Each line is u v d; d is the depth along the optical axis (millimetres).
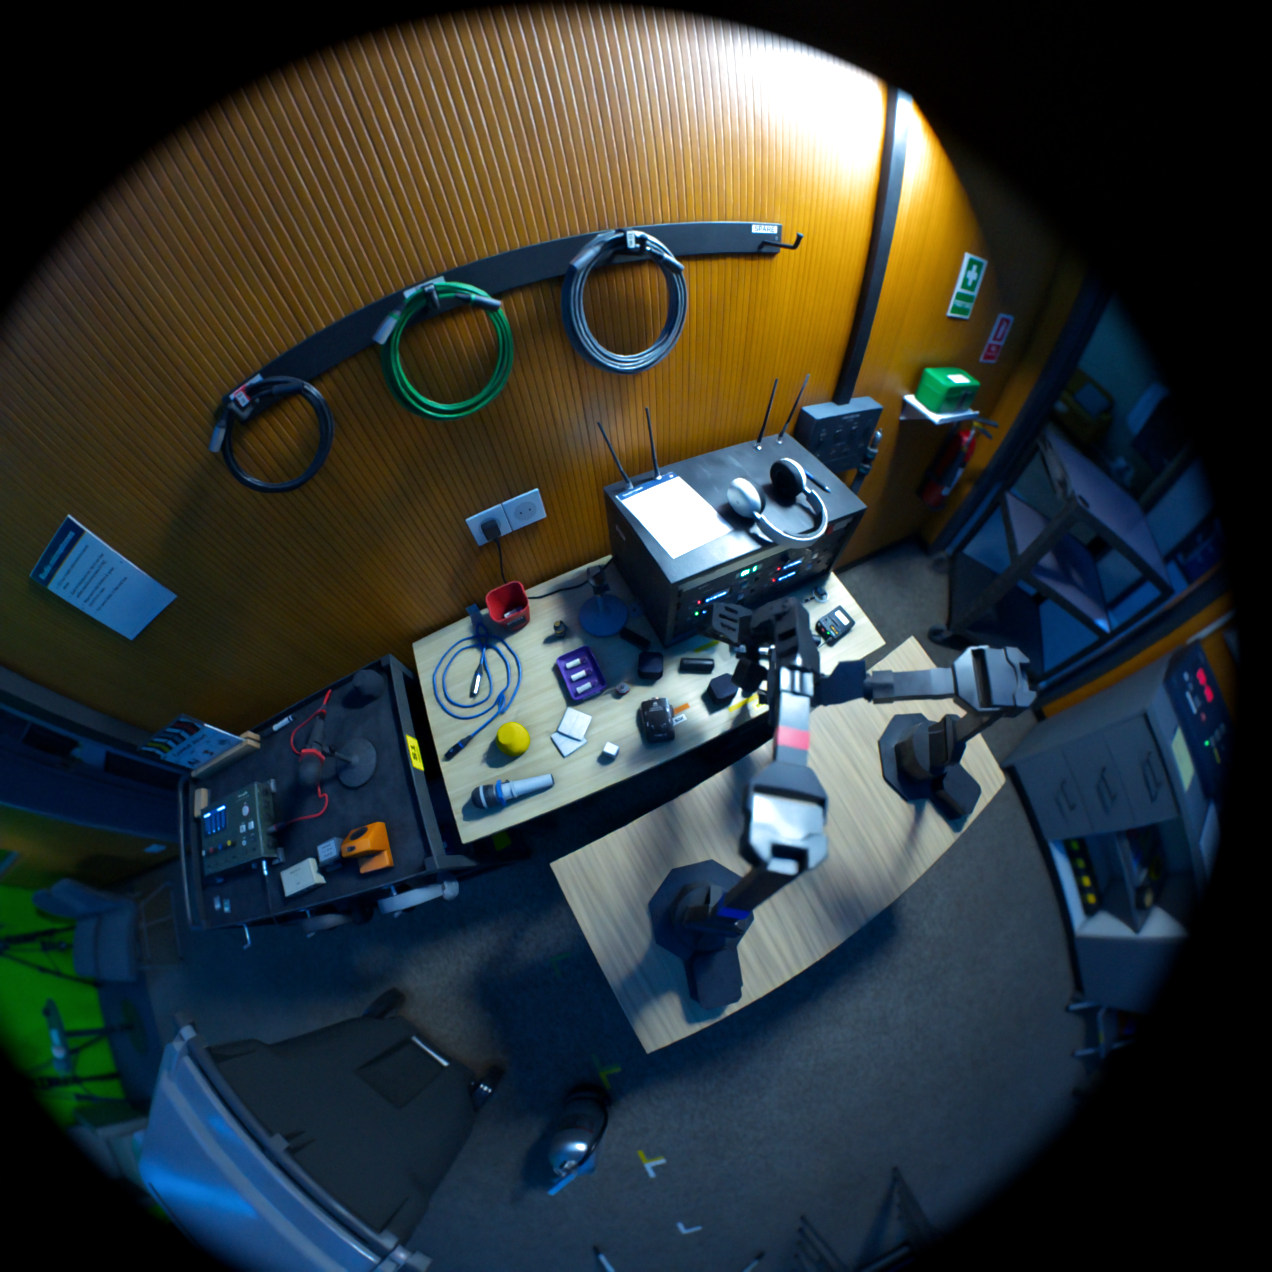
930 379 683
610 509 829
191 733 780
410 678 1032
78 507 334
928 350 639
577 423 687
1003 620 1284
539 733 890
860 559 1712
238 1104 384
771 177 284
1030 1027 639
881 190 256
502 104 168
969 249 320
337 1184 368
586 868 767
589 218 348
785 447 778
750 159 258
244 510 547
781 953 620
